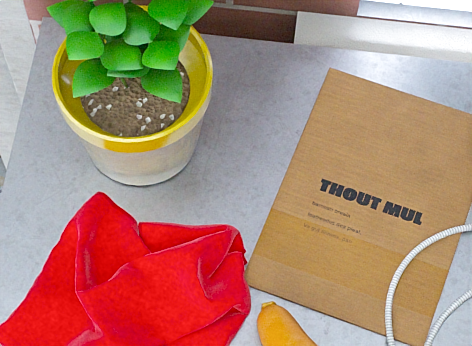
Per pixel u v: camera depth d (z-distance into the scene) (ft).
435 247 3.378
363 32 3.808
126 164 3.283
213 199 3.460
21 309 3.254
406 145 3.523
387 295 3.299
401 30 3.811
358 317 3.285
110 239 3.392
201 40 3.234
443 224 3.409
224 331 3.235
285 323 3.168
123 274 3.256
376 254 3.368
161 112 3.247
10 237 3.407
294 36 3.987
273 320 3.183
